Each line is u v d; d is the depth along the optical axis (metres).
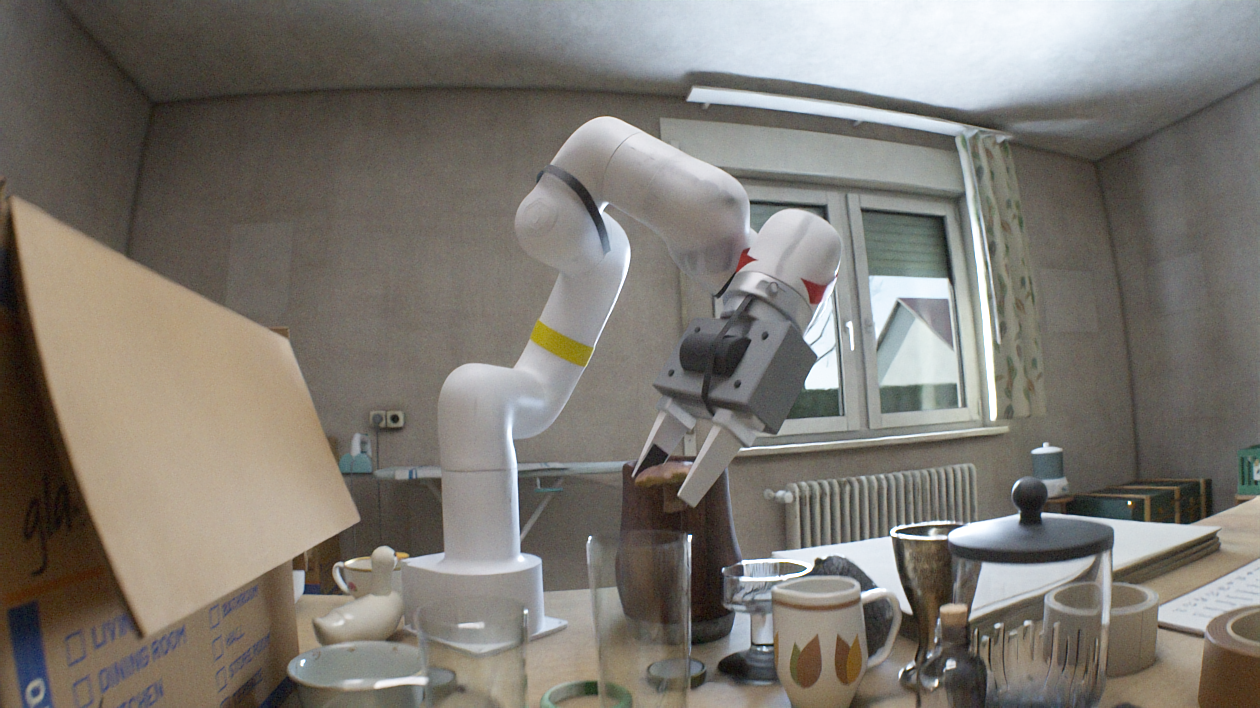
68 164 1.838
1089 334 3.263
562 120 2.805
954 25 2.266
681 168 0.558
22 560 0.158
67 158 1.827
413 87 2.696
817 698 0.383
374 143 2.626
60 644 0.171
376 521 2.410
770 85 2.835
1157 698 0.295
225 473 0.271
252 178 2.497
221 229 2.441
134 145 2.320
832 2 2.187
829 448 2.757
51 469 0.183
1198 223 2.745
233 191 2.473
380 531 2.363
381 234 2.578
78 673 0.178
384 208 2.596
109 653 0.203
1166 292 3.012
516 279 2.662
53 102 1.684
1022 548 0.297
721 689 0.452
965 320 3.165
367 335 2.510
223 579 0.221
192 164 2.448
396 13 2.149
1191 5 1.814
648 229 2.805
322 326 2.477
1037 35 2.255
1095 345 3.263
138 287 0.247
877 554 0.775
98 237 2.098
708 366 0.484
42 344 0.159
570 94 2.832
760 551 2.691
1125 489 2.795
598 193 0.612
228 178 2.475
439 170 2.665
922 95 2.868
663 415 0.518
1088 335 3.260
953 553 0.342
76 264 0.196
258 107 2.543
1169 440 2.982
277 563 0.283
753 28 2.381
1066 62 2.426
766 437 2.876
